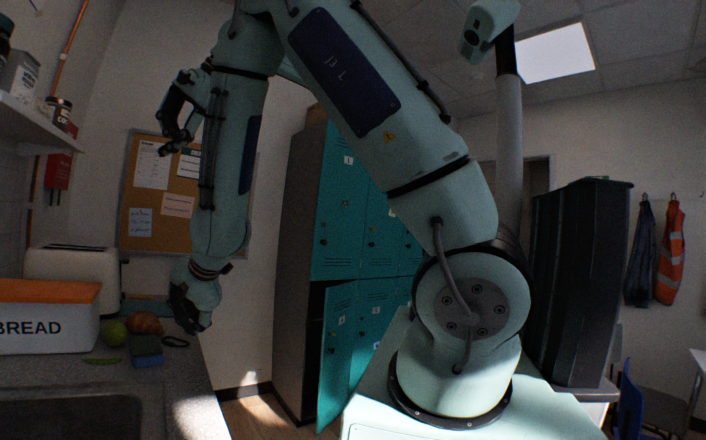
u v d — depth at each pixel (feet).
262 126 5.128
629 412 1.738
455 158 0.719
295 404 4.380
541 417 0.819
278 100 5.299
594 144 5.879
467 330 0.711
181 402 1.161
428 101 0.740
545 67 5.238
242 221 1.255
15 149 1.569
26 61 1.096
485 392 0.770
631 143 5.114
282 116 5.385
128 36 3.333
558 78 5.498
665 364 3.963
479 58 1.748
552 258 1.383
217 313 4.671
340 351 4.441
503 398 0.891
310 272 4.269
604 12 3.272
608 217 1.038
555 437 0.696
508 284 0.664
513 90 1.491
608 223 1.037
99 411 0.967
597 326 1.016
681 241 3.904
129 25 3.306
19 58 1.034
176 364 1.510
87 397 0.942
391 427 0.836
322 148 4.373
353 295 4.735
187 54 4.046
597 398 0.933
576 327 1.062
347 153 4.622
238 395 4.846
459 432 0.784
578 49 4.311
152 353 1.415
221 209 1.135
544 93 6.514
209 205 1.122
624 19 3.236
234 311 4.887
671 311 4.098
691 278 3.865
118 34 3.220
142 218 3.789
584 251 1.089
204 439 0.952
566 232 1.241
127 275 3.657
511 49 1.529
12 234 1.621
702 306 3.600
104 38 2.929
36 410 0.763
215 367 4.595
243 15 0.798
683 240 3.919
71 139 1.753
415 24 4.863
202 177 1.047
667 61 3.717
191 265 1.311
